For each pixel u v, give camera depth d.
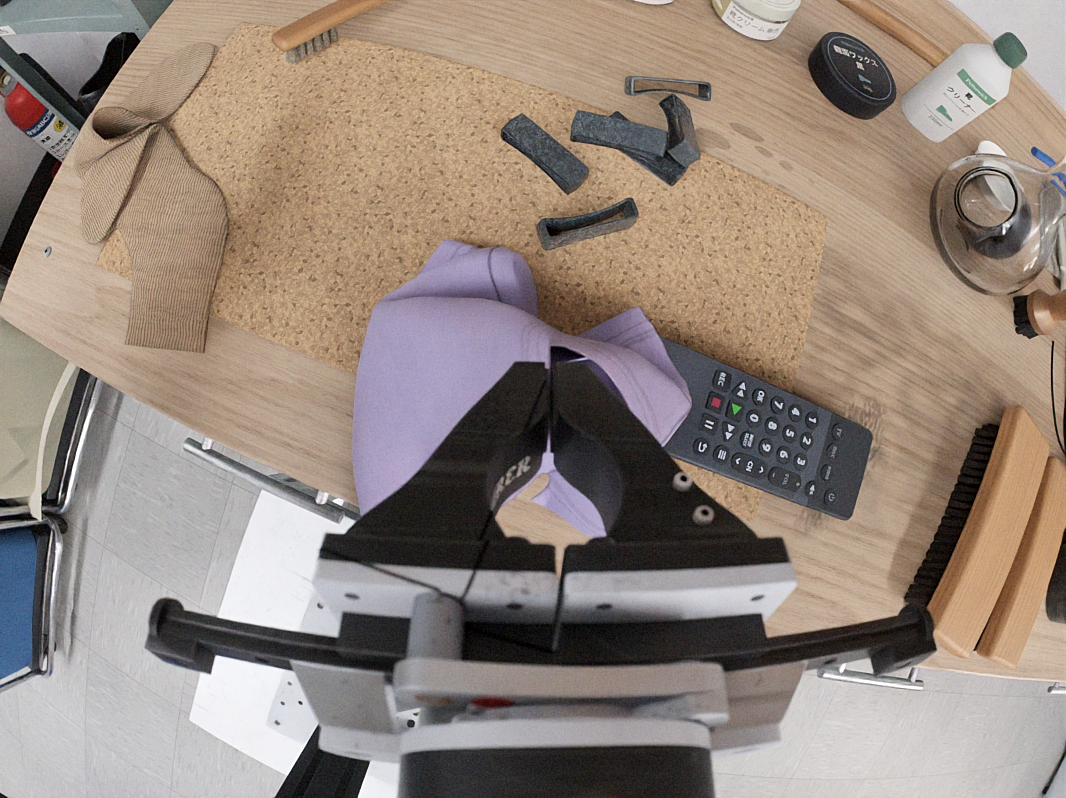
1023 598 0.273
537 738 0.064
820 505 0.280
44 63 0.786
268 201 0.289
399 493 0.111
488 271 0.268
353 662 0.091
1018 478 0.275
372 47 0.306
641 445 0.125
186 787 0.934
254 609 0.590
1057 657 0.321
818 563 0.302
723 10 0.327
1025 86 0.351
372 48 0.306
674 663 0.082
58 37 0.781
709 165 0.318
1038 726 1.191
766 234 0.317
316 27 0.274
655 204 0.311
